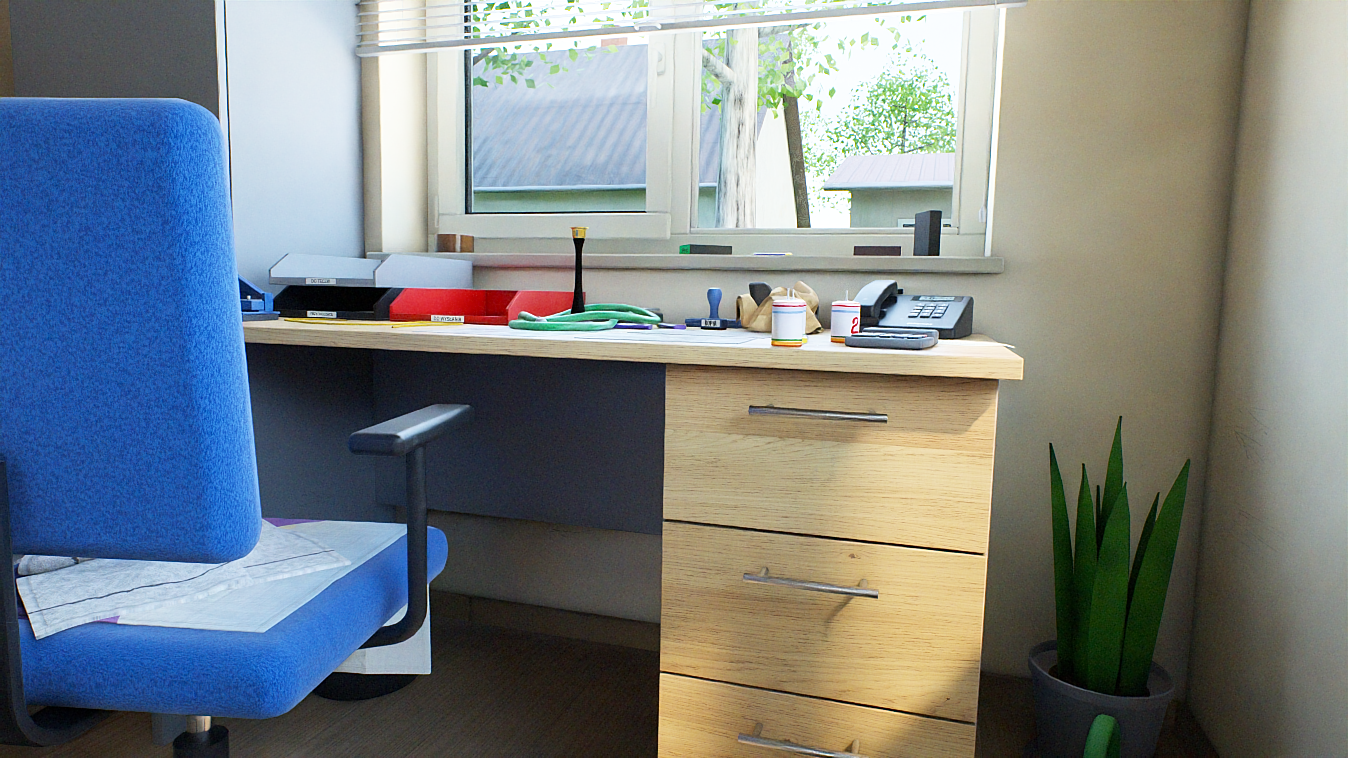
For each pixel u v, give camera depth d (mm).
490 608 1983
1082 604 1358
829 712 1064
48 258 660
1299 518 1126
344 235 1938
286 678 761
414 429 866
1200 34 1449
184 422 681
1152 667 1396
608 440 1754
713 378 1068
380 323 1361
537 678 1717
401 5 2017
